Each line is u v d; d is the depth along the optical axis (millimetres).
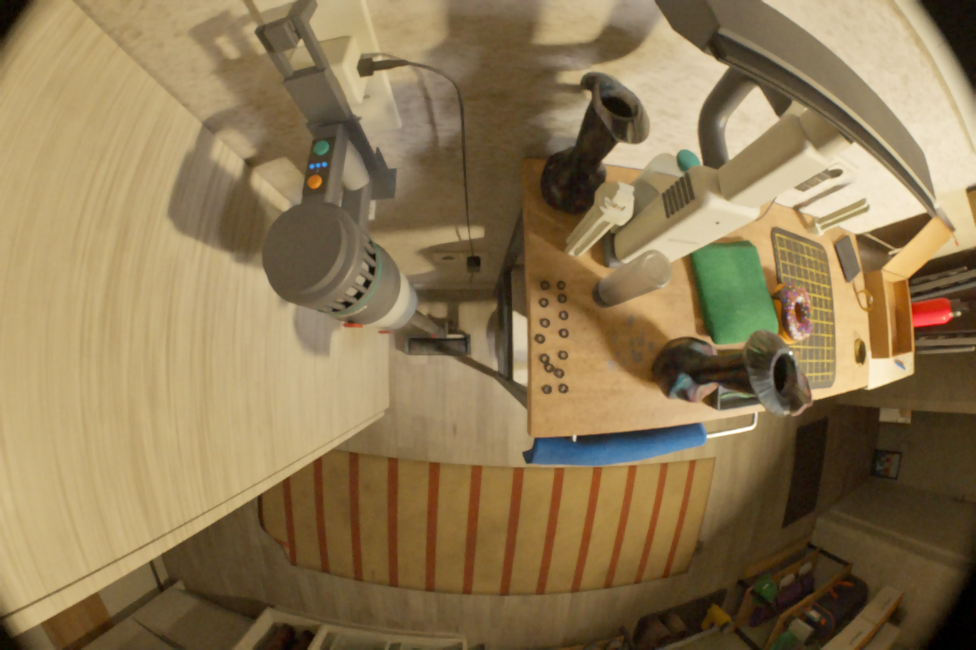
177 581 1137
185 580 1141
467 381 1262
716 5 53
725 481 1224
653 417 387
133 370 203
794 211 417
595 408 388
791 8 89
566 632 1159
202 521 264
